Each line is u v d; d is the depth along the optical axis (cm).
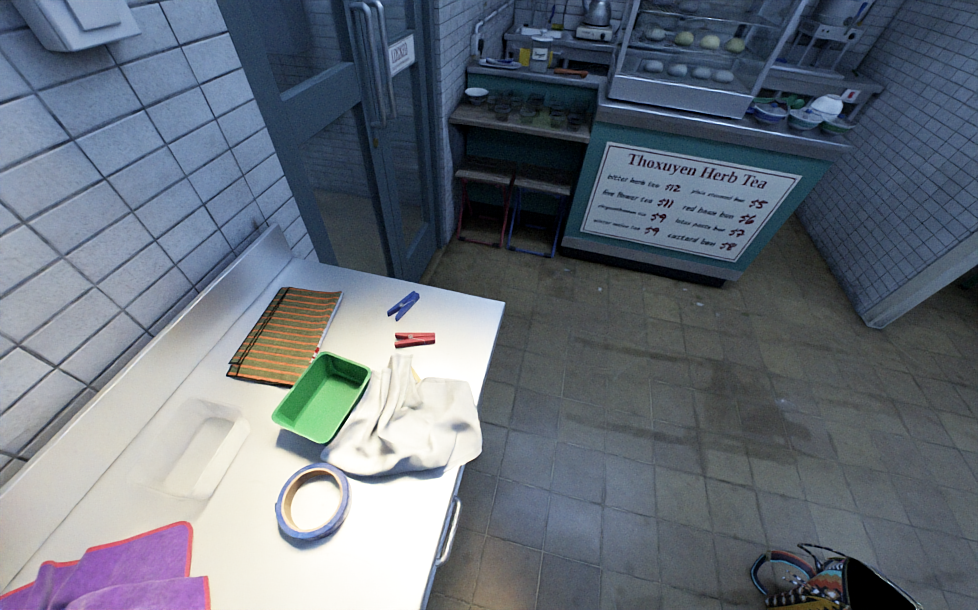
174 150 49.0
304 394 52.6
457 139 186.3
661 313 185.1
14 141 33.3
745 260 178.8
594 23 225.3
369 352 60.7
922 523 121.2
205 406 52.9
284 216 74.5
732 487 128.5
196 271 56.9
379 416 50.1
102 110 39.7
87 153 39.3
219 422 51.3
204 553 40.7
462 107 168.5
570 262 208.6
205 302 56.4
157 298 51.4
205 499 44.5
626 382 157.0
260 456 48.5
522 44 234.4
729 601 105.7
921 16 183.9
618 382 156.8
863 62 219.2
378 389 55.1
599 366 162.0
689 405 150.4
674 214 170.1
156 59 43.9
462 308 68.1
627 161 157.2
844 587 88.0
